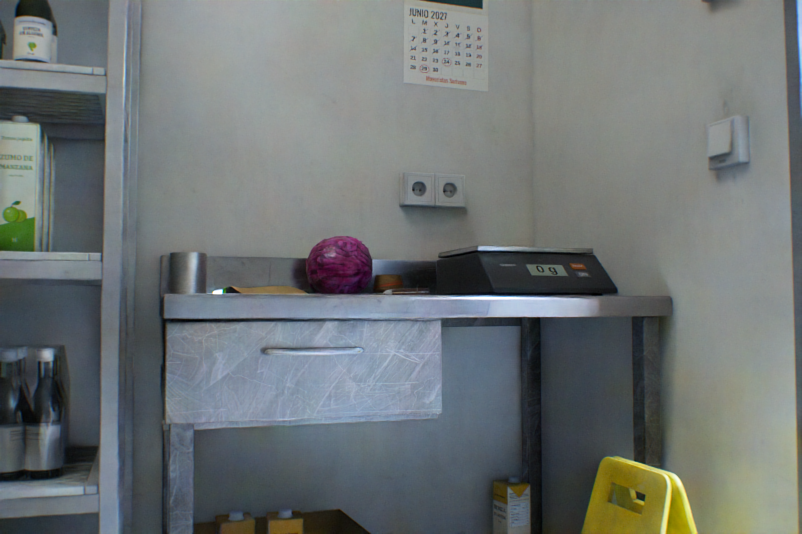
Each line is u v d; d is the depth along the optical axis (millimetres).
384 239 1996
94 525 1701
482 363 2060
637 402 1562
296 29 1954
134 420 1790
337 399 1337
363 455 1950
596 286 1647
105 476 1304
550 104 2047
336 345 1341
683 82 1533
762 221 1328
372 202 1991
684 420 1515
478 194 2082
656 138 1614
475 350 2056
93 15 1756
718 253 1431
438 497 2004
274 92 1929
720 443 1417
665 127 1585
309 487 1905
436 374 1394
